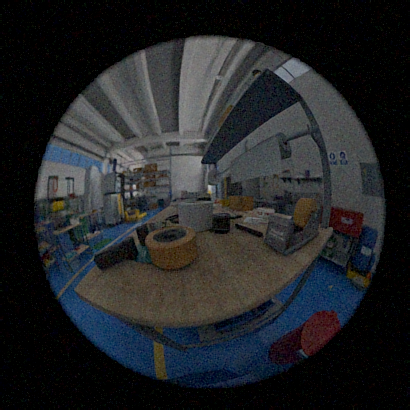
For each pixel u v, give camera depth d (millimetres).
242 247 242
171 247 150
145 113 3868
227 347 248
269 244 225
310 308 299
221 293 112
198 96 3426
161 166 8059
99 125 2259
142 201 7069
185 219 368
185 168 11249
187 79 1774
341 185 650
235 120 555
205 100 3849
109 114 2030
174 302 93
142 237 225
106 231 2440
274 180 2489
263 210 523
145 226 238
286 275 119
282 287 106
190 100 3731
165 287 118
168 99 3229
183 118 5272
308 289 534
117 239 1989
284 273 125
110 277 99
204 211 368
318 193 1228
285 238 174
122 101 1735
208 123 6221
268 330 316
